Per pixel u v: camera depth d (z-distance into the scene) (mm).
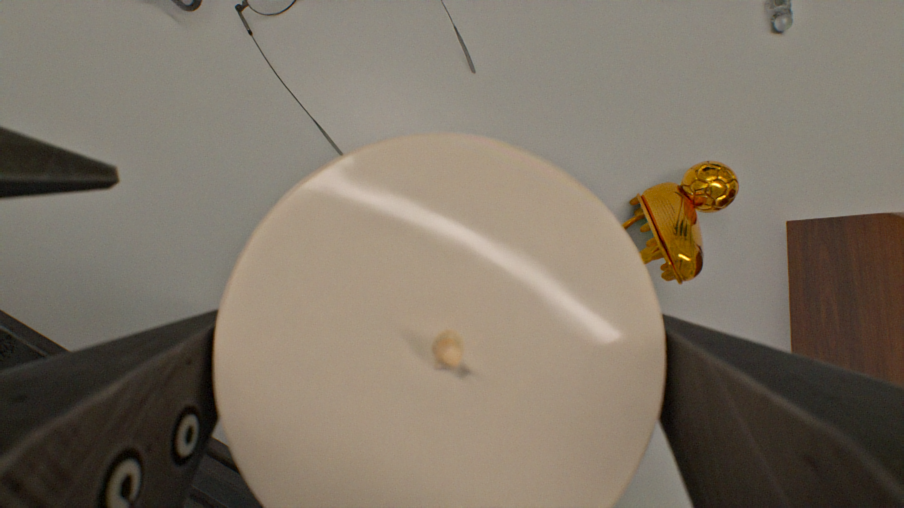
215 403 84
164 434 68
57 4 402
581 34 399
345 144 398
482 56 399
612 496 81
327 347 79
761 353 72
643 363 83
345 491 78
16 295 398
